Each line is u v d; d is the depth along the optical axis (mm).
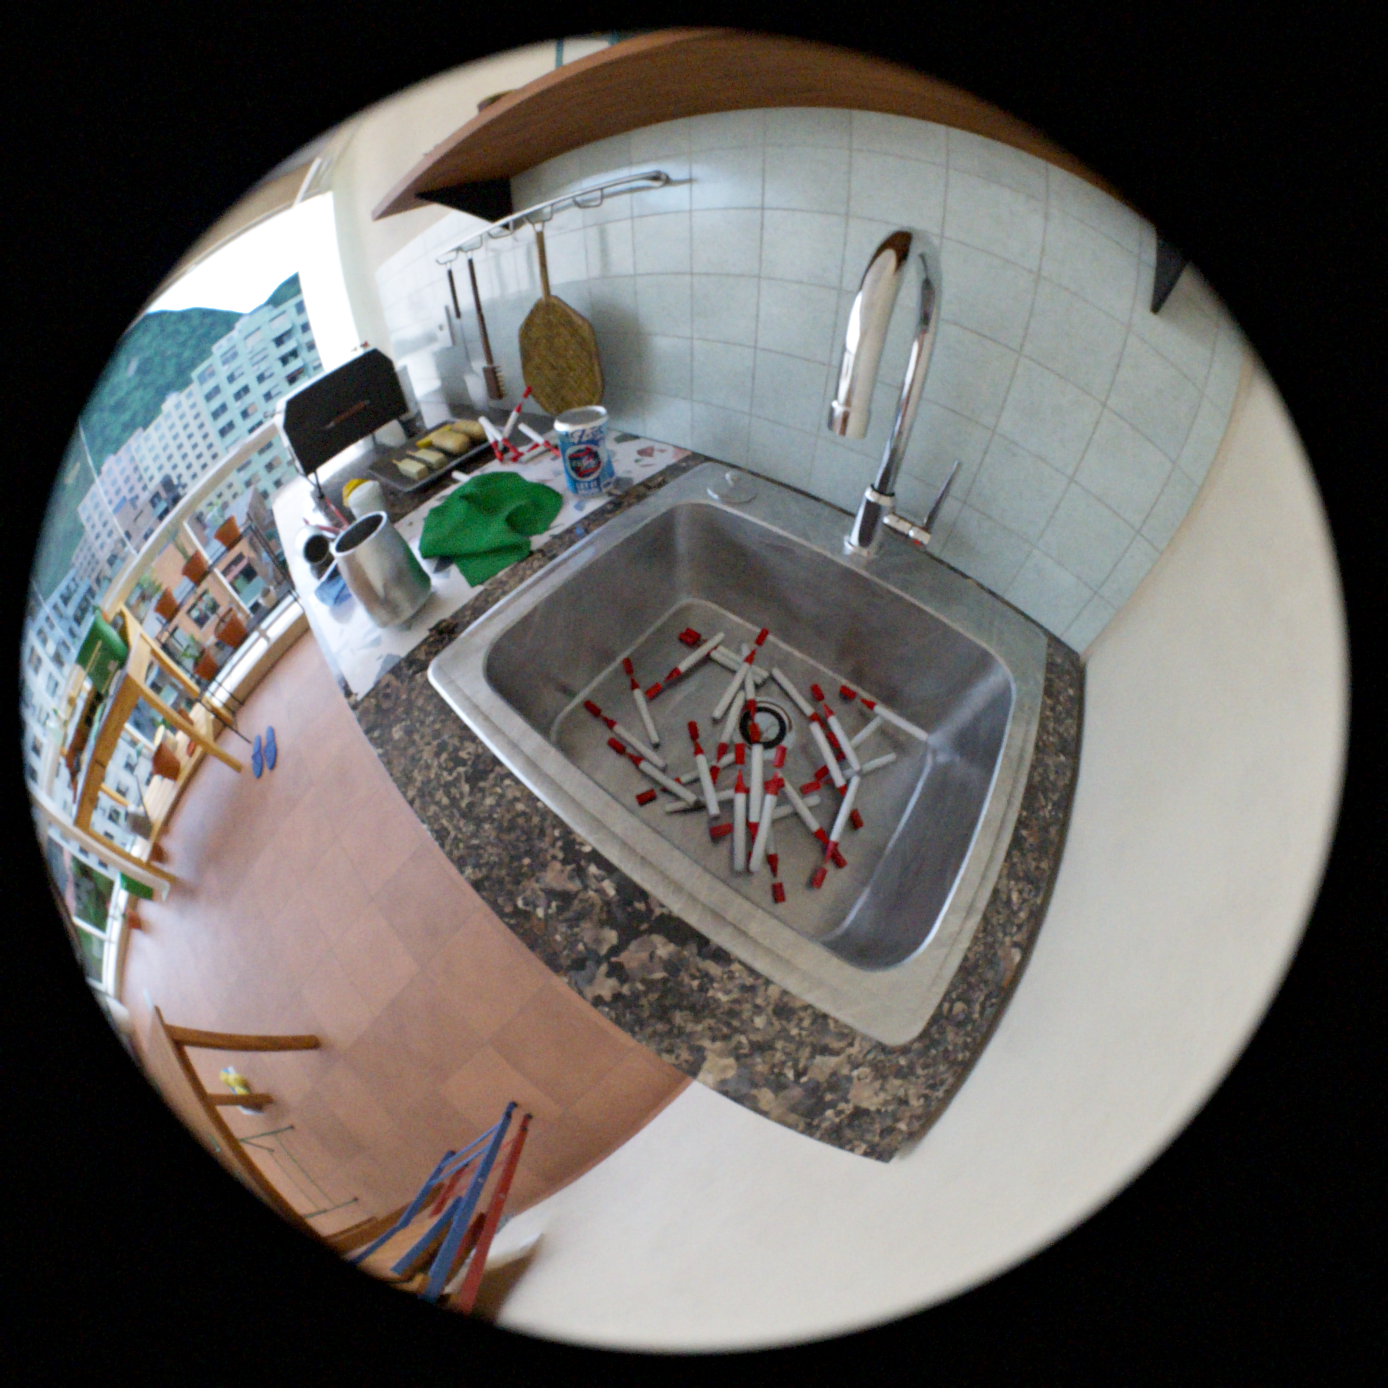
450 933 978
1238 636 96
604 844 281
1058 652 379
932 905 264
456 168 146
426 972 899
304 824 1113
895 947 264
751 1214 165
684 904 258
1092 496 255
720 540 541
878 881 403
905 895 320
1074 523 292
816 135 108
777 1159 245
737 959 240
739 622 618
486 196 261
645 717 520
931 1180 93
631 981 232
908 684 489
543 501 508
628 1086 762
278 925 872
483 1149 462
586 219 315
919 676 469
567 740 517
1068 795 304
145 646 674
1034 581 375
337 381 502
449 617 408
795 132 113
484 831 287
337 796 1188
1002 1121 100
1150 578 247
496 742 324
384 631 400
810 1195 155
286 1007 692
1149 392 125
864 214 185
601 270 392
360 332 856
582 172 234
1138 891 139
